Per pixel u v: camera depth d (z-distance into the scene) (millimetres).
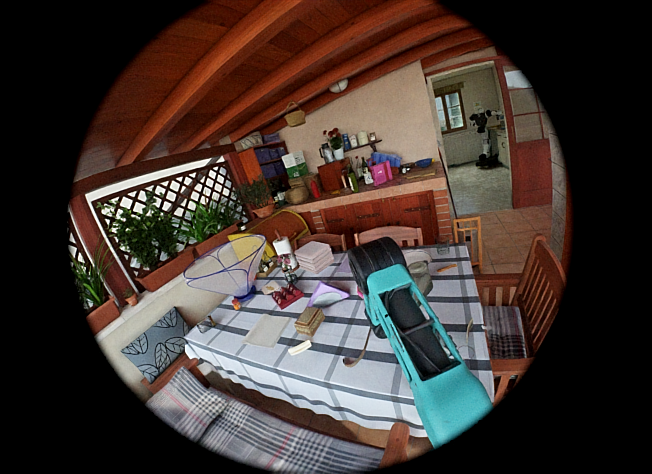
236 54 963
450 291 948
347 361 790
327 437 792
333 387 738
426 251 1307
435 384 264
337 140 2586
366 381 692
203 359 1240
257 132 3166
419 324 330
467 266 1060
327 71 1938
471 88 5402
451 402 240
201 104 1575
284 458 732
